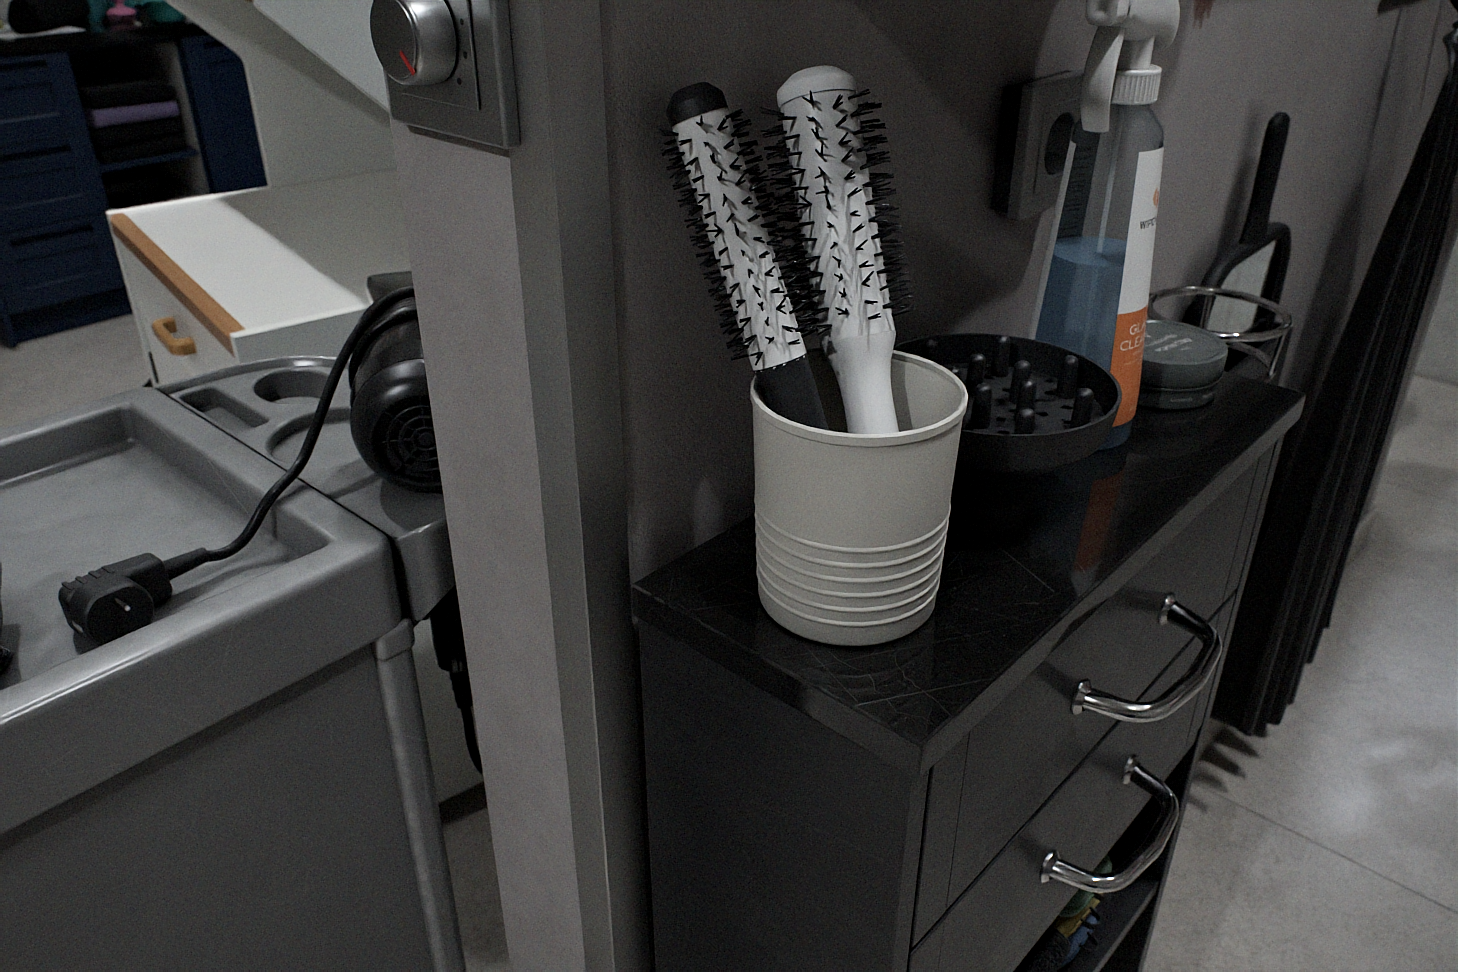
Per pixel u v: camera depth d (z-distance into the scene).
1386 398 1.488
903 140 0.635
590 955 0.708
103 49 3.426
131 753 0.568
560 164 0.458
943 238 0.702
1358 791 1.698
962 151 0.685
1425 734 1.808
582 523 0.538
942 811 0.517
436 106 0.481
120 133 3.231
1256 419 0.720
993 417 0.591
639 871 0.676
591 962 0.711
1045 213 0.794
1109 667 0.642
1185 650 0.762
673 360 0.551
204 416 0.814
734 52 0.513
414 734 0.711
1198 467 0.664
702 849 0.611
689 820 0.610
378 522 0.686
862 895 0.529
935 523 0.497
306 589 0.614
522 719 0.656
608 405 0.525
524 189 0.474
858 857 0.520
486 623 0.643
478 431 0.573
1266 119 1.070
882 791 0.492
